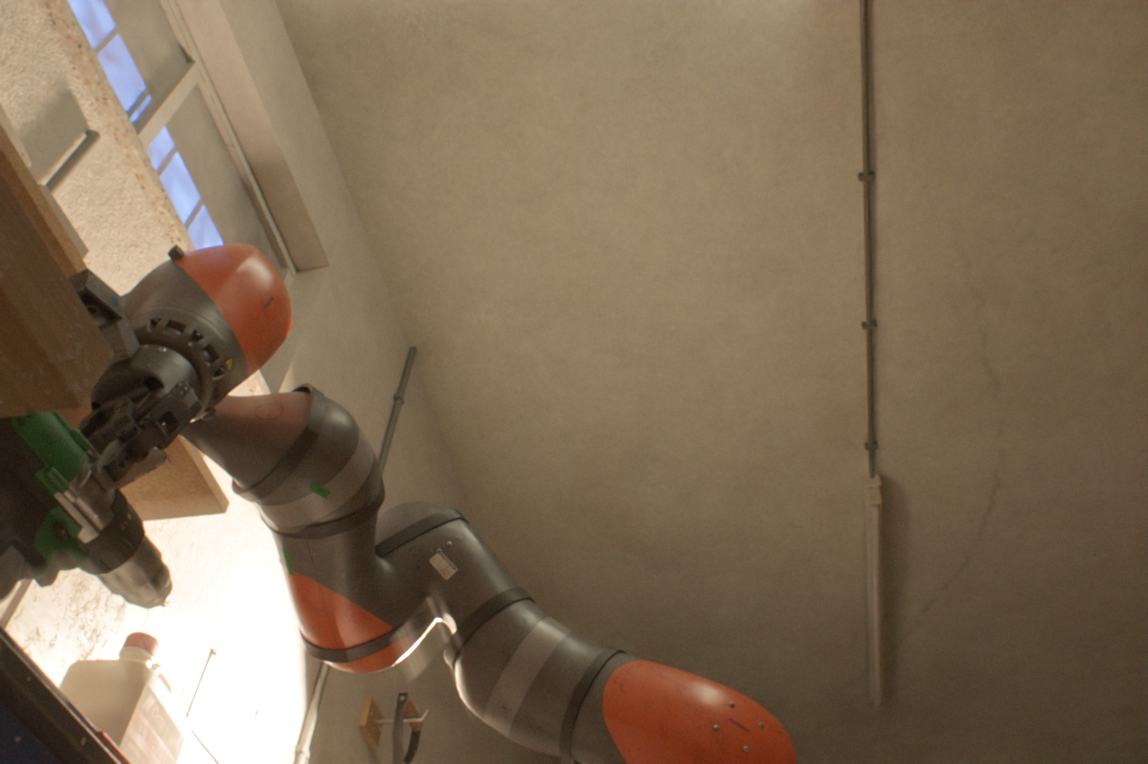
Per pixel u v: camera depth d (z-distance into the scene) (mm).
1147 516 3363
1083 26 2342
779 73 2470
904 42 2398
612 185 2705
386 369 2915
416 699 2861
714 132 2583
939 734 4302
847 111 2520
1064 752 4320
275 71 2407
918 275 2817
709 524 3550
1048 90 2447
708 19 2397
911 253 2773
